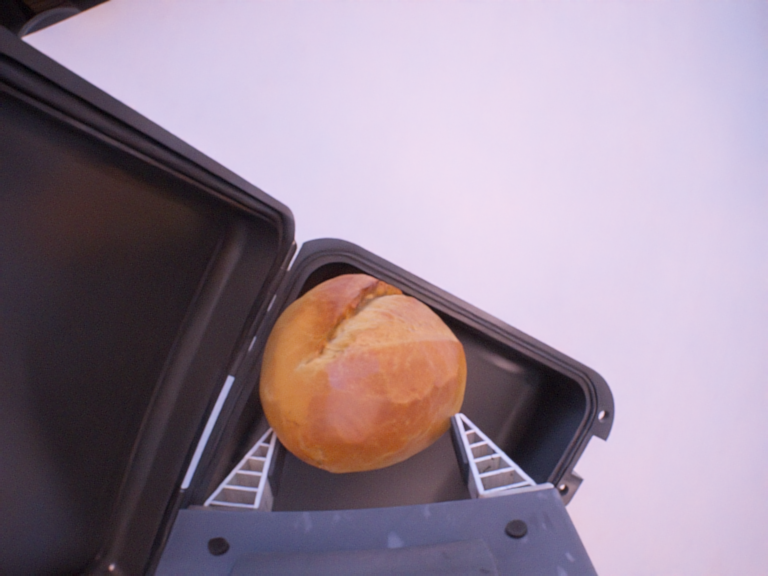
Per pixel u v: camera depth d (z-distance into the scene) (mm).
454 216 313
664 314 328
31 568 168
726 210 329
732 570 351
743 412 341
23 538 156
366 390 164
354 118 305
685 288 329
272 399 169
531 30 310
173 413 228
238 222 219
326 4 299
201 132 298
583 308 323
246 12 295
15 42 65
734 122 326
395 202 310
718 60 323
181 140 124
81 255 137
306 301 198
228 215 210
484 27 308
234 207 203
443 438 317
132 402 205
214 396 234
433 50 306
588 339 324
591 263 322
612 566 338
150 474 228
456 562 87
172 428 228
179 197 171
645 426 332
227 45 295
